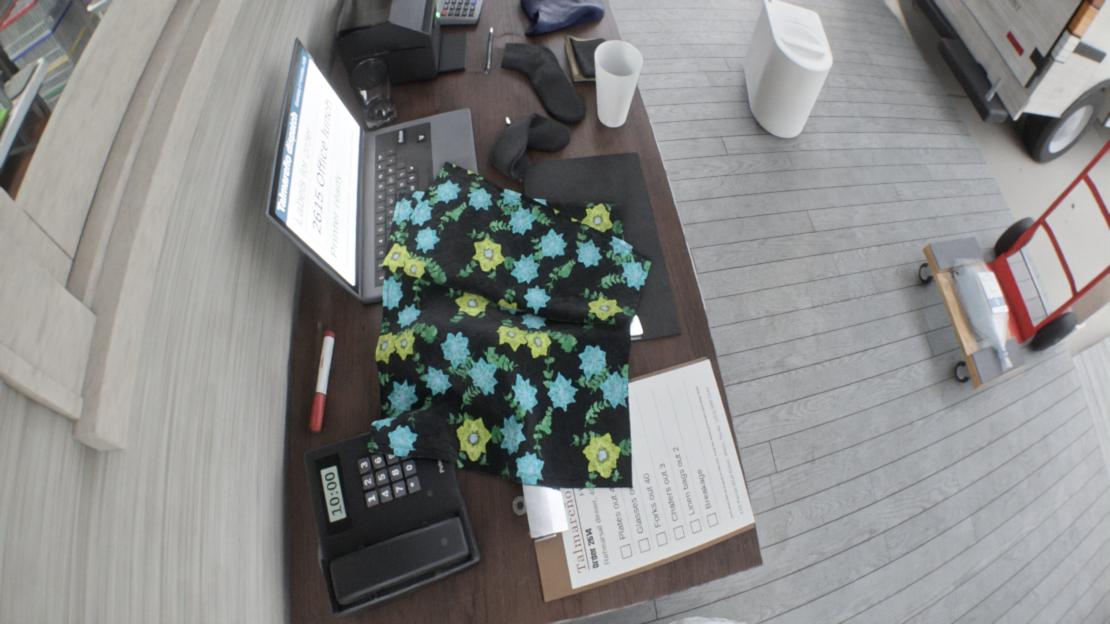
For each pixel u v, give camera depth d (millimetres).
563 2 1048
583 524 620
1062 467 1320
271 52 698
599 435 664
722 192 1788
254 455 568
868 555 1260
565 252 770
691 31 2192
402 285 736
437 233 764
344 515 557
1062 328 1340
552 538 613
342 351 714
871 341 1549
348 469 586
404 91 939
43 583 204
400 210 785
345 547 541
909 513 1303
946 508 1300
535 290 742
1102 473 1289
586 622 1214
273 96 703
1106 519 1205
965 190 1880
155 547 342
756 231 1721
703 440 665
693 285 768
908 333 1564
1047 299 1646
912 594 1199
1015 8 1612
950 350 1536
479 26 1025
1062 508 1253
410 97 932
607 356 695
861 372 1502
